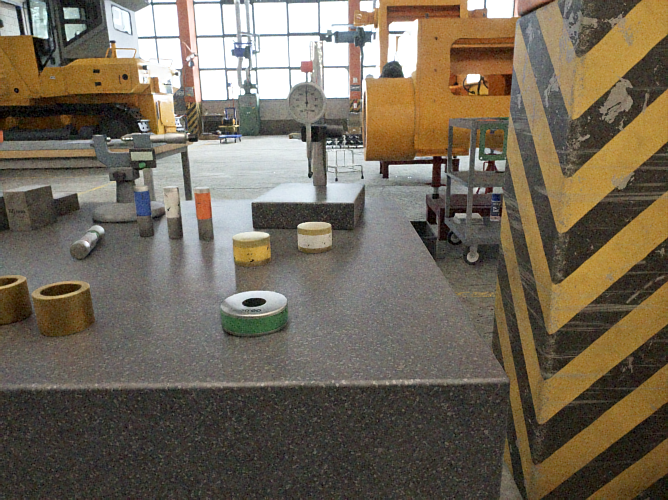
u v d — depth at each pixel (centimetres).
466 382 32.1
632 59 98.5
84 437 33.1
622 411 120.6
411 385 32.1
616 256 109.8
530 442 126.9
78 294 39.5
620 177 105.0
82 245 58.8
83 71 874.1
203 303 45.4
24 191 72.3
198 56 1843.2
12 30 1403.2
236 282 50.7
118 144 285.8
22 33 990.7
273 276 52.3
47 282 51.6
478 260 328.8
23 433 33.1
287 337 38.4
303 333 39.0
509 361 141.8
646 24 96.8
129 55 991.4
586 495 127.4
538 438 123.1
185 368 34.1
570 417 121.1
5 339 38.9
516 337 135.9
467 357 34.9
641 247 109.2
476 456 33.5
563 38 104.8
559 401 119.8
